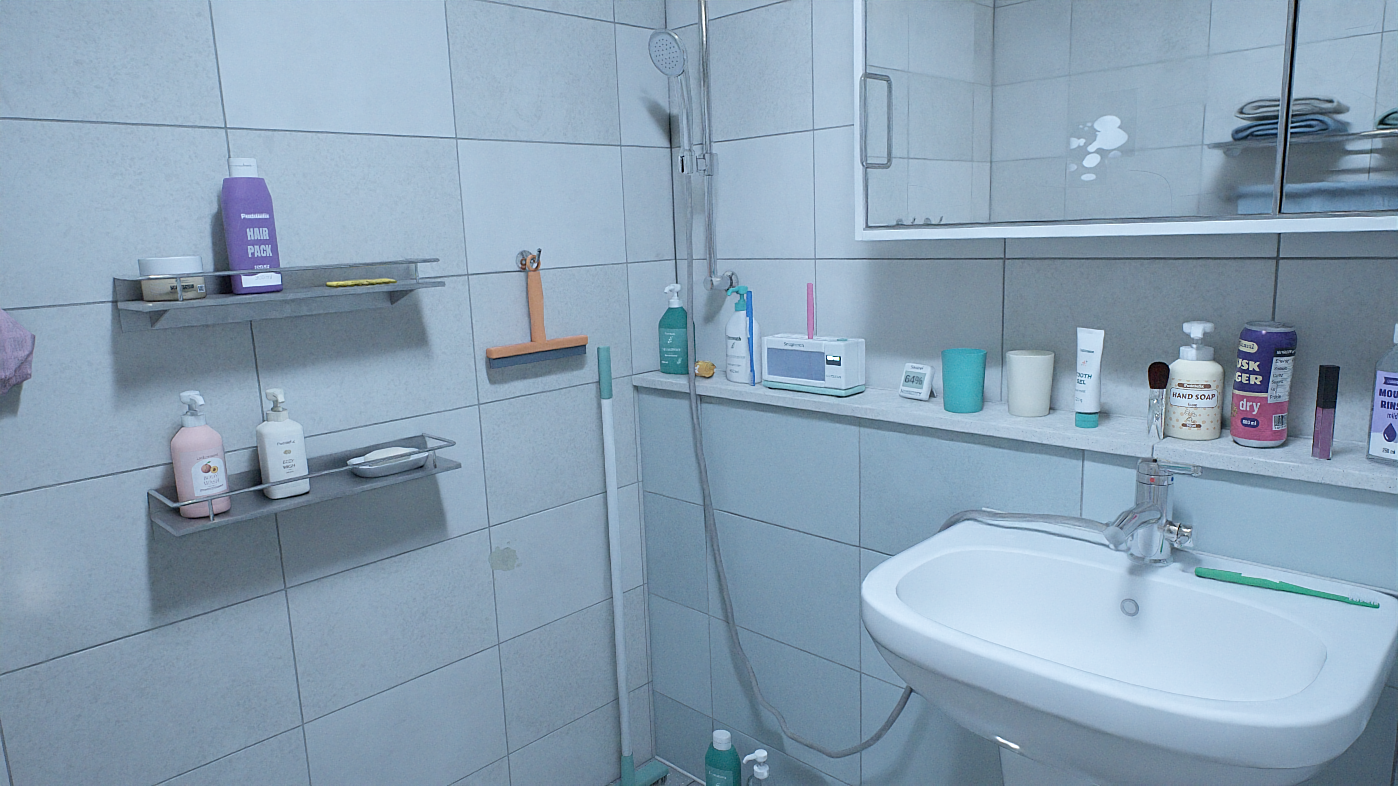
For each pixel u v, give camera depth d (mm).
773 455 1786
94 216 1276
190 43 1339
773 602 1850
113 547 1335
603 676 2063
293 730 1558
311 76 1467
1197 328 1243
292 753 1561
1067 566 1259
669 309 2011
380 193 1570
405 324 1629
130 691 1370
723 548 1929
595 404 1964
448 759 1789
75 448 1288
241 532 1462
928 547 1320
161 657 1396
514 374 1806
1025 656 986
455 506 1741
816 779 1844
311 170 1482
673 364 2013
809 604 1782
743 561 1893
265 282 1367
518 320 1800
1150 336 1390
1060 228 1281
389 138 1571
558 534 1928
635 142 1968
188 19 1334
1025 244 1505
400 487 1654
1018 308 1531
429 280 1564
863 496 1648
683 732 2123
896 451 1583
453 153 1661
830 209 1767
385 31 1547
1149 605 1188
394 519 1652
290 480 1386
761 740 1940
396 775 1710
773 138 1838
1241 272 1290
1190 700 885
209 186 1377
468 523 1766
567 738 2005
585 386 1939
